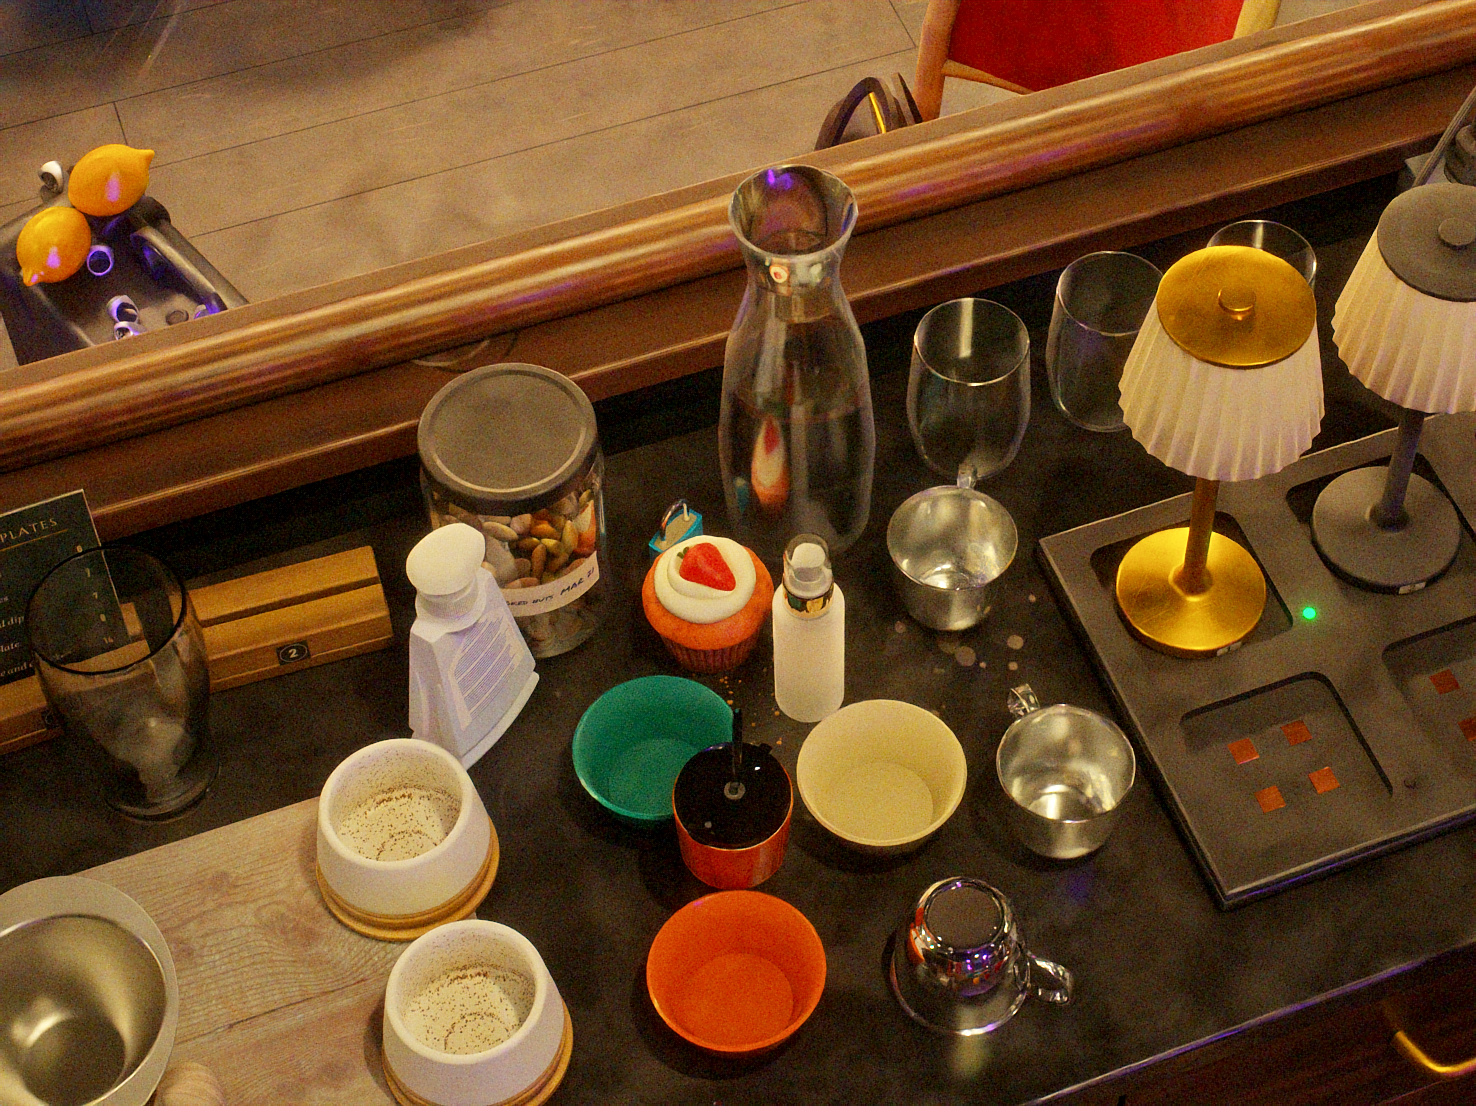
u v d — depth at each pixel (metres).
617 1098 1.489
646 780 1.608
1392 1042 1.650
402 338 1.707
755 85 3.262
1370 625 1.667
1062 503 1.748
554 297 1.732
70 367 1.721
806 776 1.576
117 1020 1.503
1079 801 1.607
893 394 1.800
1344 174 1.872
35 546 1.558
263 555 1.766
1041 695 1.657
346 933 1.546
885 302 1.786
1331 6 3.370
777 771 1.508
